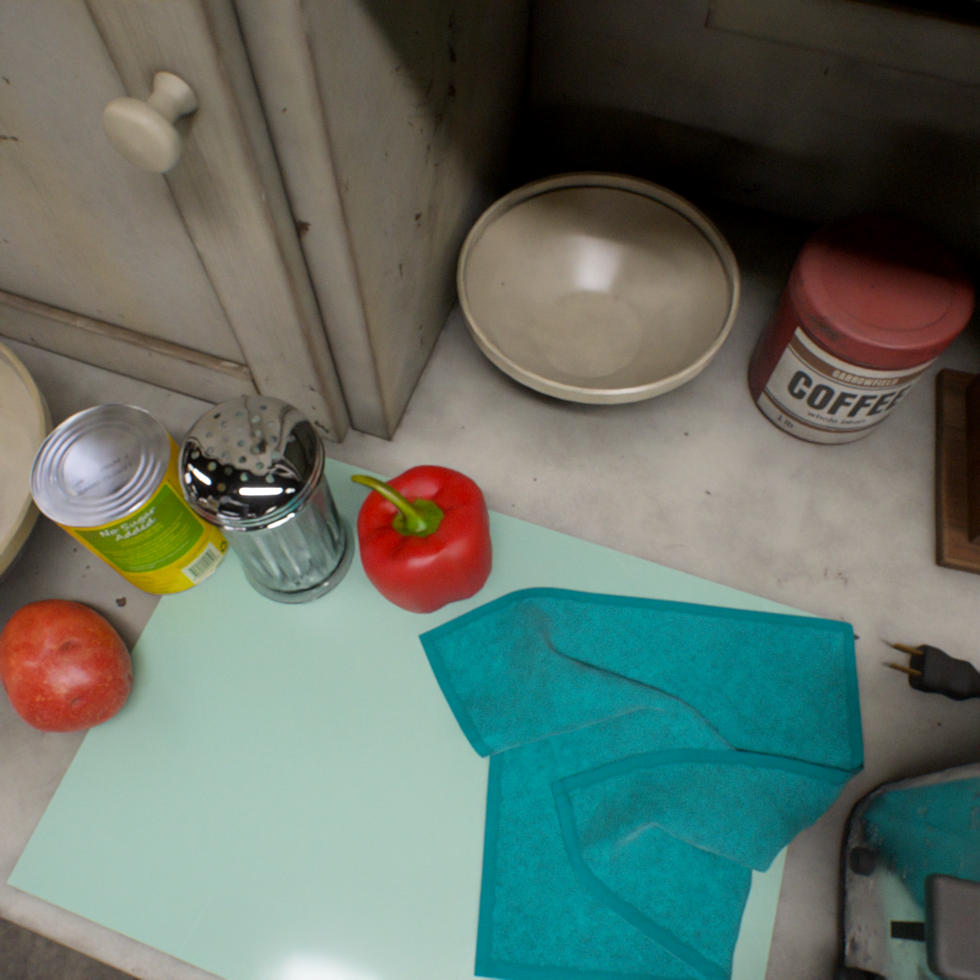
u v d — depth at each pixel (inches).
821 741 18.78
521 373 20.16
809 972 16.94
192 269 17.41
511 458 22.19
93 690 17.63
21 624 18.15
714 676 19.38
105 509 17.01
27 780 18.61
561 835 17.87
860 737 18.89
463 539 17.97
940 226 24.23
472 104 20.31
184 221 15.53
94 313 20.75
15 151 15.92
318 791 18.37
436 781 18.46
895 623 20.17
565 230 23.94
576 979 16.70
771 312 24.31
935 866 13.86
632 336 23.65
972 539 20.41
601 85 24.03
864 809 17.26
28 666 17.43
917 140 22.22
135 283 18.74
